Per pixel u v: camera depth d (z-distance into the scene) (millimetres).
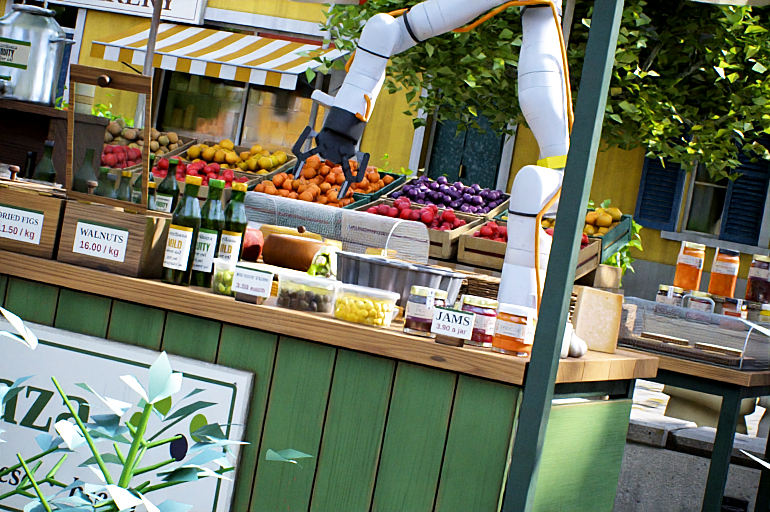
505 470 3739
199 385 3955
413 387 3805
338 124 4236
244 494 3927
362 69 4247
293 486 3889
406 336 3797
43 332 4088
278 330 3884
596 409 4151
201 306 3946
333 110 4251
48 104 6738
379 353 3806
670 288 5940
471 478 3758
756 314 5934
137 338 4022
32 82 6685
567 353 3939
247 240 6021
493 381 3748
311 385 3881
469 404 3763
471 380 3763
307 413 3883
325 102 4276
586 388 4141
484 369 3730
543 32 4245
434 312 3790
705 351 5453
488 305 3846
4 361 4120
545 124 4179
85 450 4044
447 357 3757
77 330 4073
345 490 3850
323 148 4248
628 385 4377
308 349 3886
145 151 4007
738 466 6761
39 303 4107
